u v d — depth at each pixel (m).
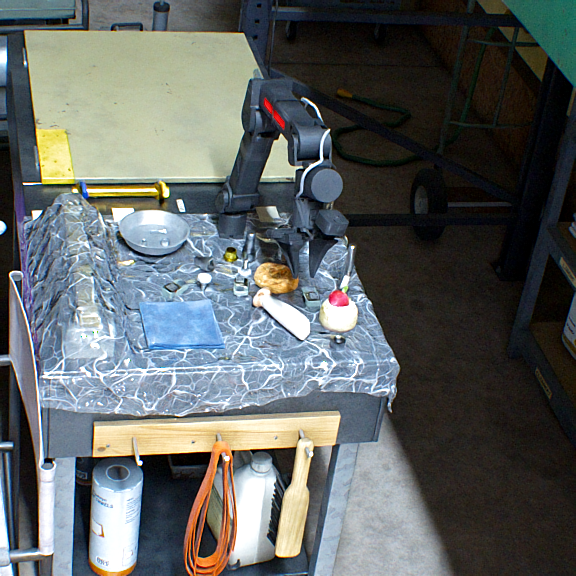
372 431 2.831
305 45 6.095
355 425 2.811
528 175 4.502
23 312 2.446
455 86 4.676
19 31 4.458
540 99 4.392
